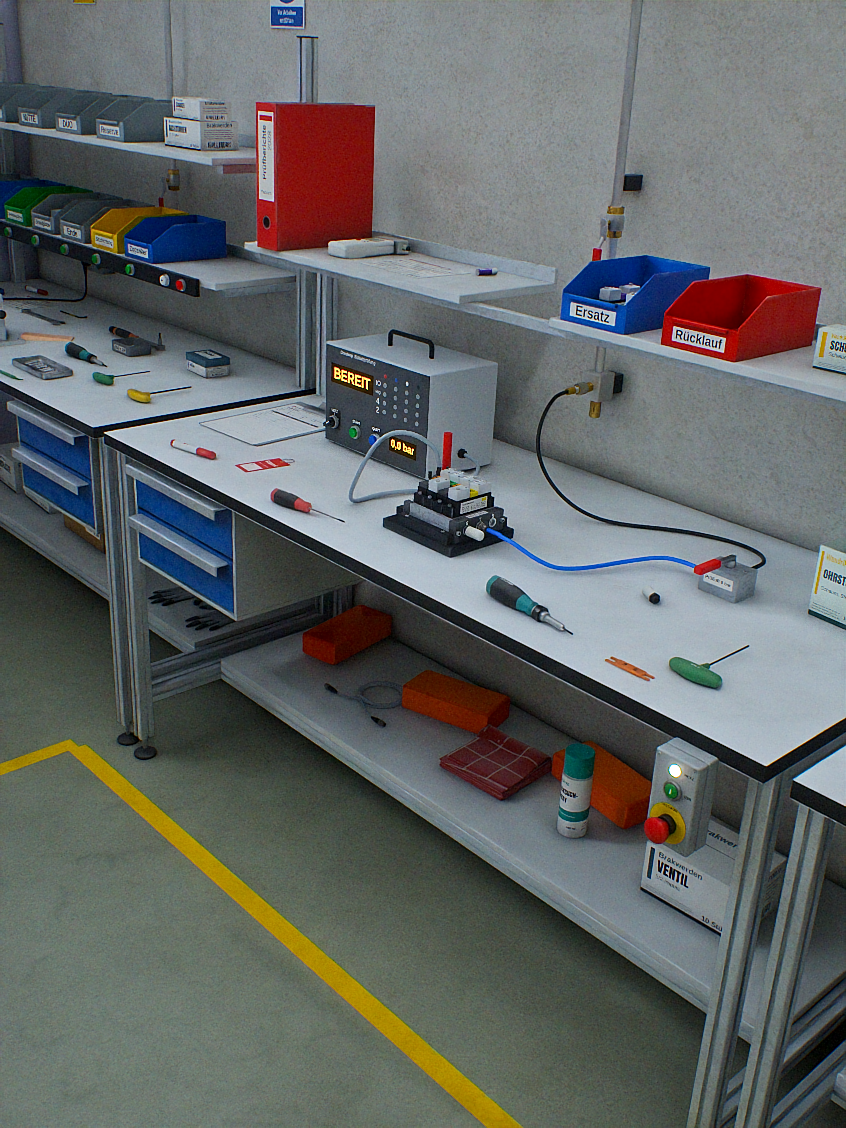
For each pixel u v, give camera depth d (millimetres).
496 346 2837
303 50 2912
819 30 2075
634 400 2569
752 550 2290
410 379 2541
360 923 2612
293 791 3062
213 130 3039
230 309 3635
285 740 3284
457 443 2612
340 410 2748
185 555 2652
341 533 2298
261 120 2678
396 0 2809
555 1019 2378
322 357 3150
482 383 2604
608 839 2569
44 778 3064
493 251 2770
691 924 2327
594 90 2454
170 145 3114
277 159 2674
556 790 2731
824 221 2152
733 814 2640
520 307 2750
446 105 2770
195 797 3018
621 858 2510
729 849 2357
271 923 2599
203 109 3006
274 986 2426
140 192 3858
